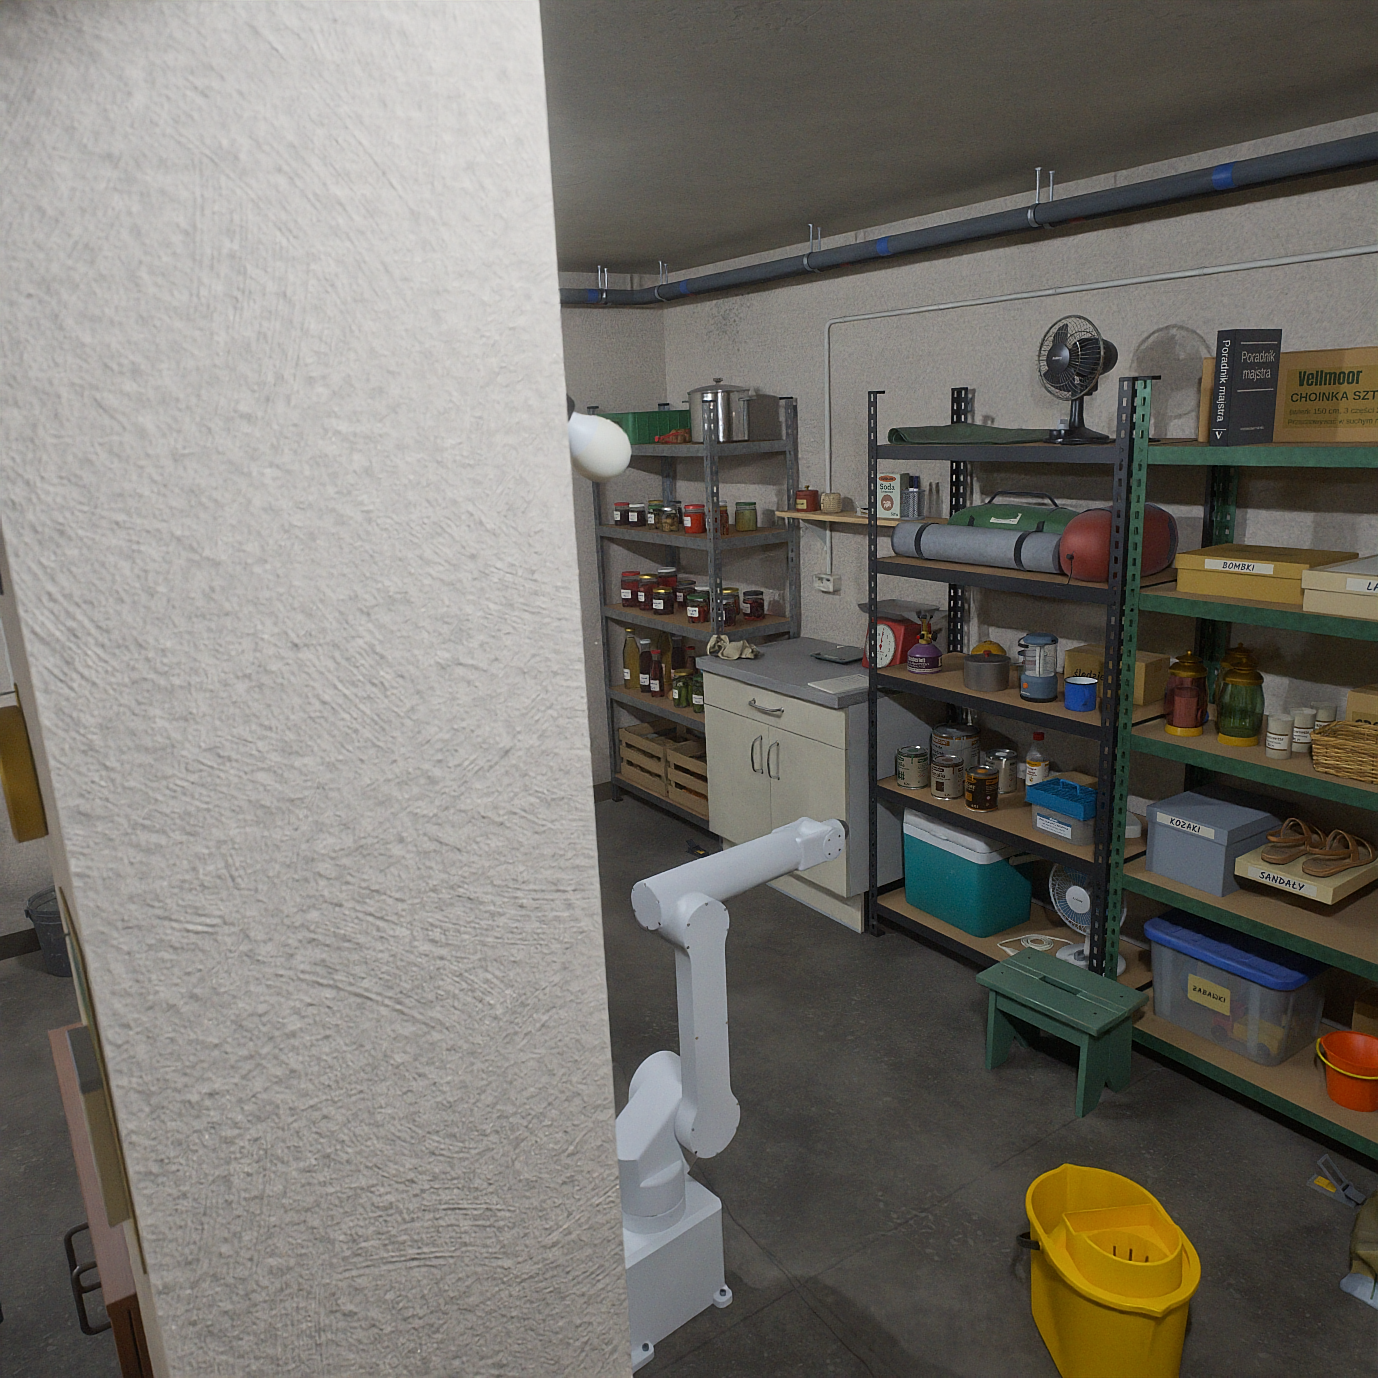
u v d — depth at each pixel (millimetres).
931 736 3791
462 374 785
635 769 4989
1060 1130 2720
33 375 641
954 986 3405
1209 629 2999
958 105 2236
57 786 687
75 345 650
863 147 2570
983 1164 2612
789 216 3472
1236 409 2431
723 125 2310
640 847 4599
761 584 4628
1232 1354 2071
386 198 734
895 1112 2817
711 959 2059
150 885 728
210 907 753
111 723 697
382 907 825
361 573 770
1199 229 2830
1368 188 2495
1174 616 3079
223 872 754
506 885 882
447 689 822
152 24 642
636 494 4967
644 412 4503
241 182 683
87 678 685
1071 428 2955
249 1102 794
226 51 666
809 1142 2718
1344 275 2567
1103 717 2826
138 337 667
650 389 4909
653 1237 2123
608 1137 989
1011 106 2263
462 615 818
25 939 3889
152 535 691
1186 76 2102
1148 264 2961
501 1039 906
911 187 3085
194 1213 786
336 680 774
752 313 4367
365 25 707
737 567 4748
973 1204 2484
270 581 736
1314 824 2853
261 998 785
